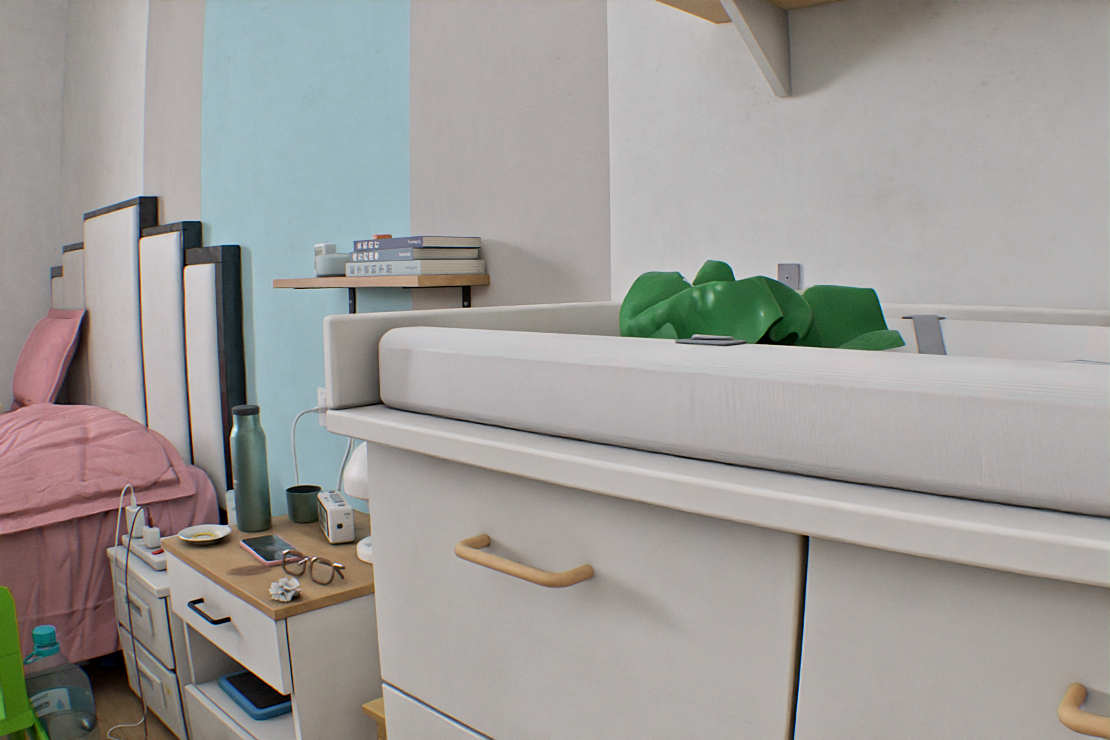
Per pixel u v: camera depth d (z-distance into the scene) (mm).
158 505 1908
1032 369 396
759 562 511
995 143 858
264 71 1936
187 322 2169
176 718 1595
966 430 412
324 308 1804
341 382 757
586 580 613
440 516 725
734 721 531
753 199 1079
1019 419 393
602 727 614
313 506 1642
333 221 1756
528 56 1332
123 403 2584
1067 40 786
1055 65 799
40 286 3266
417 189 1551
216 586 1344
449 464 710
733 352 518
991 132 859
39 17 3130
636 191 1208
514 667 676
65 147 3226
